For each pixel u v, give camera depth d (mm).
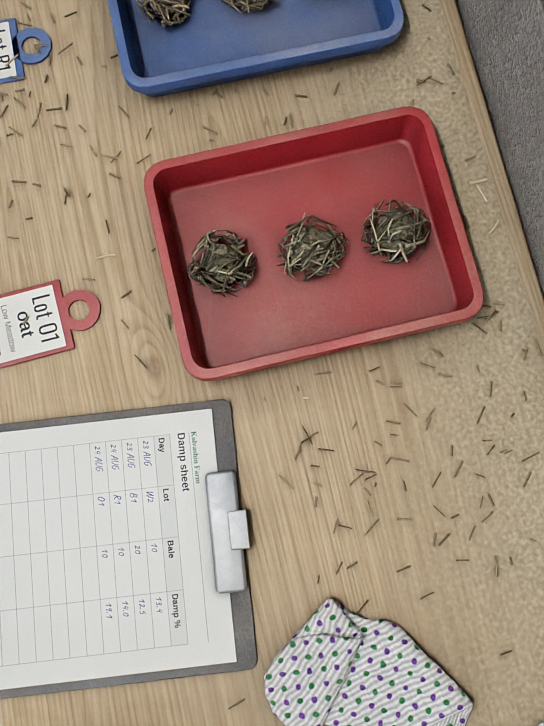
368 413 700
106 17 775
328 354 710
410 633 664
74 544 675
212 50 765
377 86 760
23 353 708
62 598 667
